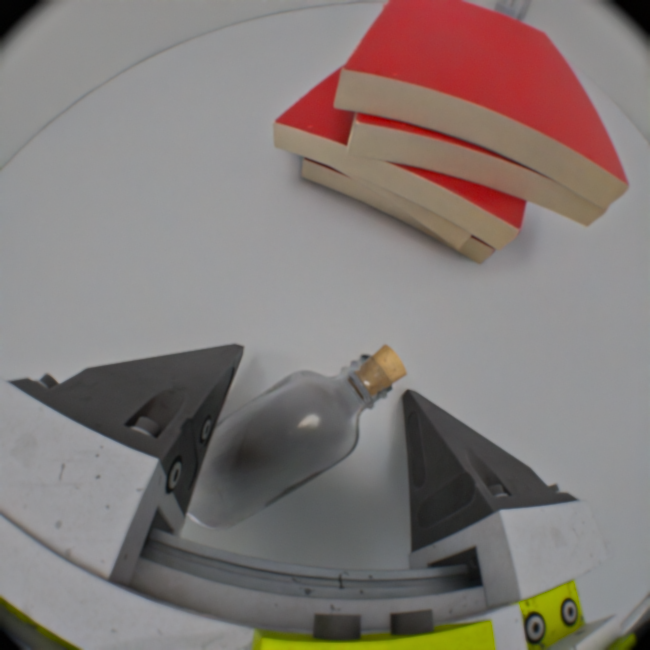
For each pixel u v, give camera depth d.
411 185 0.097
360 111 0.076
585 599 0.088
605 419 0.116
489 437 0.118
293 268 0.136
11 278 0.145
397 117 0.075
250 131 0.157
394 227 0.139
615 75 0.156
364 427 0.121
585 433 0.115
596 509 0.104
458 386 0.123
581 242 0.138
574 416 0.117
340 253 0.137
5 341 0.134
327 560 0.109
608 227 0.141
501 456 0.070
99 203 0.151
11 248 0.151
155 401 0.052
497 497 0.050
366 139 0.083
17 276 0.144
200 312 0.133
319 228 0.140
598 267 0.134
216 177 0.149
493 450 0.073
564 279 0.133
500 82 0.063
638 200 0.148
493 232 0.094
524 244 0.137
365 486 0.116
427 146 0.079
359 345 0.128
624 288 0.131
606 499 0.105
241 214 0.143
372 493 0.115
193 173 0.151
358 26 0.194
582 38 0.158
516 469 0.064
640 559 0.087
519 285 0.132
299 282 0.134
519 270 0.134
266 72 0.173
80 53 0.140
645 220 0.144
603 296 0.130
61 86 0.161
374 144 0.084
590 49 0.161
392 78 0.061
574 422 0.117
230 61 0.181
